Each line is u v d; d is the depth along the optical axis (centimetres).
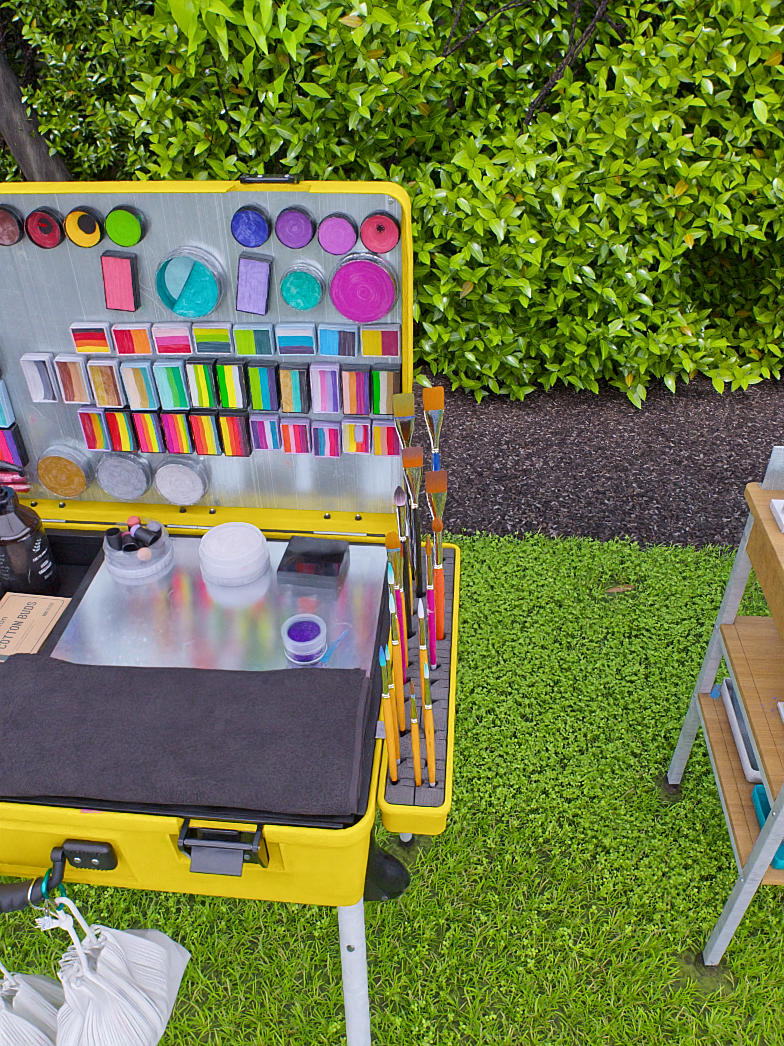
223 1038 131.2
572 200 276.5
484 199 260.2
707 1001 134.3
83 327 87.8
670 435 277.8
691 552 227.9
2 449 98.5
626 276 264.7
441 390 82.5
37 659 79.8
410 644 84.4
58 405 95.9
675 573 217.1
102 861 72.8
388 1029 132.0
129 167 284.7
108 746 71.4
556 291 265.5
